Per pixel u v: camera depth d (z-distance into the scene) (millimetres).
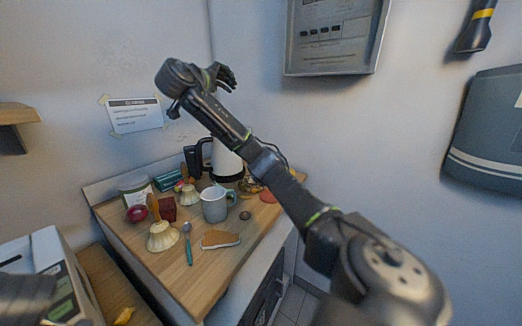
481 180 483
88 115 562
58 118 509
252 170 417
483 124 446
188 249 429
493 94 424
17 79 437
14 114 277
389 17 515
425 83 519
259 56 780
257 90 844
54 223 546
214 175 767
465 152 486
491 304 610
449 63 481
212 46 905
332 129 711
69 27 491
